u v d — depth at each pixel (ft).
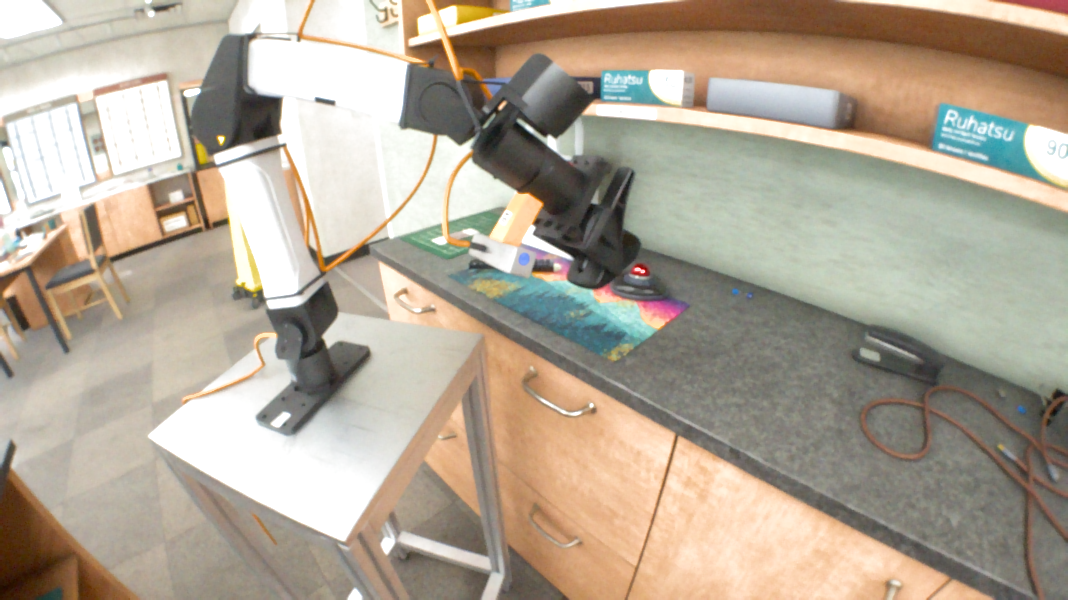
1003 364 1.543
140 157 12.297
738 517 1.589
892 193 1.816
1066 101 0.959
